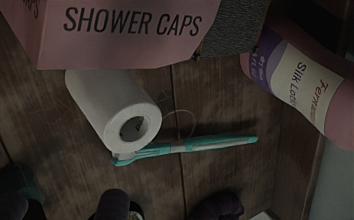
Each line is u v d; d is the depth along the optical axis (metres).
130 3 0.199
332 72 0.340
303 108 0.375
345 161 0.481
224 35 0.345
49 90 0.337
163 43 0.222
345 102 0.328
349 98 0.326
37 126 0.350
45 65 0.195
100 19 0.196
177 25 0.221
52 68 0.197
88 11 0.191
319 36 0.414
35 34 0.192
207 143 0.453
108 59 0.210
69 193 0.413
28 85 0.325
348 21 0.384
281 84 0.387
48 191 0.397
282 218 0.632
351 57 0.412
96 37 0.200
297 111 0.494
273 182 0.614
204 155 0.491
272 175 0.601
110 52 0.209
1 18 0.286
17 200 0.199
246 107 0.481
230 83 0.444
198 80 0.417
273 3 0.411
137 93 0.296
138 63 0.221
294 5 0.428
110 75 0.308
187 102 0.427
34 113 0.342
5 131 0.337
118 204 0.189
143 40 0.215
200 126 0.458
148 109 0.295
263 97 0.487
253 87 0.467
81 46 0.199
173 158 0.465
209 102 0.444
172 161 0.467
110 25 0.200
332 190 0.524
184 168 0.485
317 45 0.368
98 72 0.312
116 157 0.408
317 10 0.403
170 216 0.526
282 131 0.538
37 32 0.190
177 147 0.432
